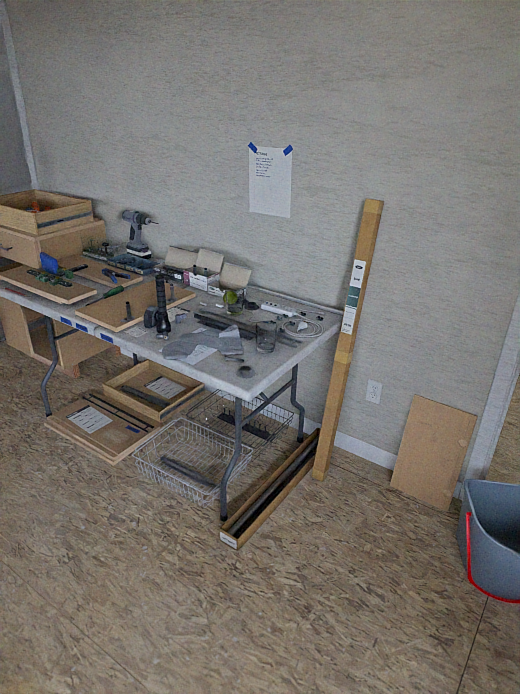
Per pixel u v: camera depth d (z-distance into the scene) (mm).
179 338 1919
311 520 2101
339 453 2472
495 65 1545
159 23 2174
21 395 2849
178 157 2401
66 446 2477
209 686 1529
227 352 1813
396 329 2090
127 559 1917
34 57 2703
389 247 1969
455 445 2082
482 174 1682
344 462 2416
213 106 2180
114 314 2048
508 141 1603
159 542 1988
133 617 1716
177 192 2491
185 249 2458
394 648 1641
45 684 1525
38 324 3292
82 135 2724
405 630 1695
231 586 1826
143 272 2474
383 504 2186
